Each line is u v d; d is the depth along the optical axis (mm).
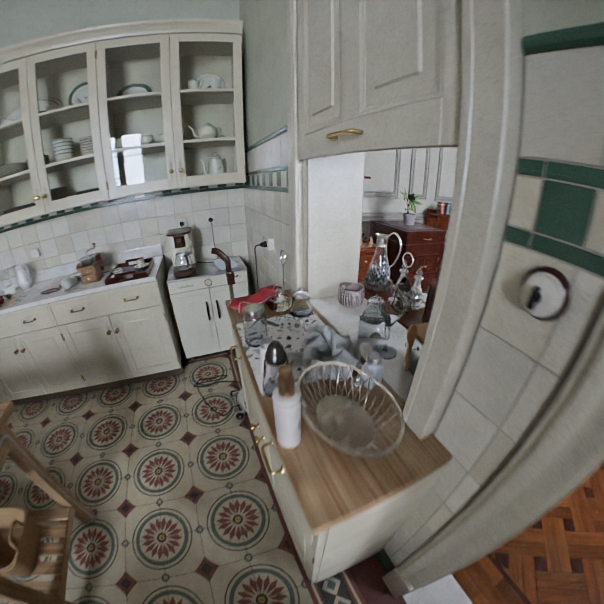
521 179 280
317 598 772
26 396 1485
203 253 2183
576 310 246
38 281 1641
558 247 256
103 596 650
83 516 899
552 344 283
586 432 228
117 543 883
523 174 276
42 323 1365
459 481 474
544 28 165
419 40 321
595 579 532
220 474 1309
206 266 2028
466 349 428
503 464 377
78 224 1651
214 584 804
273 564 904
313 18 567
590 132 175
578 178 208
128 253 1896
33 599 387
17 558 477
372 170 2425
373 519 492
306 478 474
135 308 1620
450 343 426
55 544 661
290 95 806
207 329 2049
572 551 691
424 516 595
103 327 1583
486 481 407
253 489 1241
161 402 1765
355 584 816
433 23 284
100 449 1349
